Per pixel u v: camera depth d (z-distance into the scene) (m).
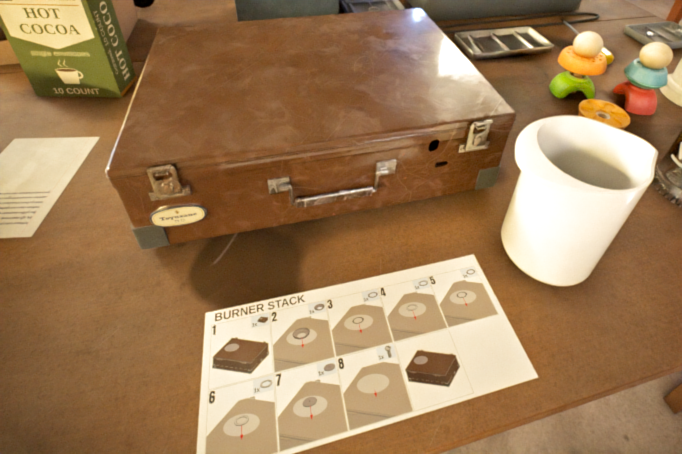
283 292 0.423
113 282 0.425
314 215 0.488
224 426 0.327
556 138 0.442
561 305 0.422
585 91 0.731
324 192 0.472
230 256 0.456
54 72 0.667
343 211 0.498
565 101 0.737
